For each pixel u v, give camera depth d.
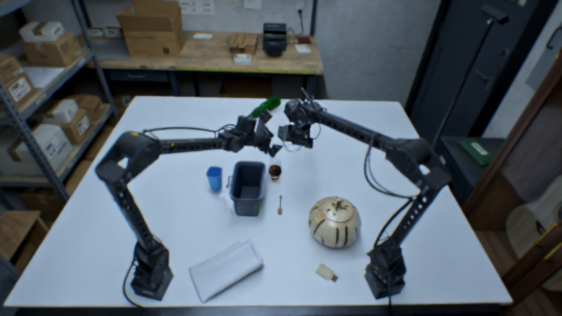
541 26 1.667
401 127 1.791
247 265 1.038
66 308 0.969
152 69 2.287
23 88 1.608
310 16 2.774
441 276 1.103
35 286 1.013
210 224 1.231
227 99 1.941
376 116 1.867
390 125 1.801
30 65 1.933
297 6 2.711
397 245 0.915
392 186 1.431
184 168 1.463
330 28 2.846
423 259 1.152
